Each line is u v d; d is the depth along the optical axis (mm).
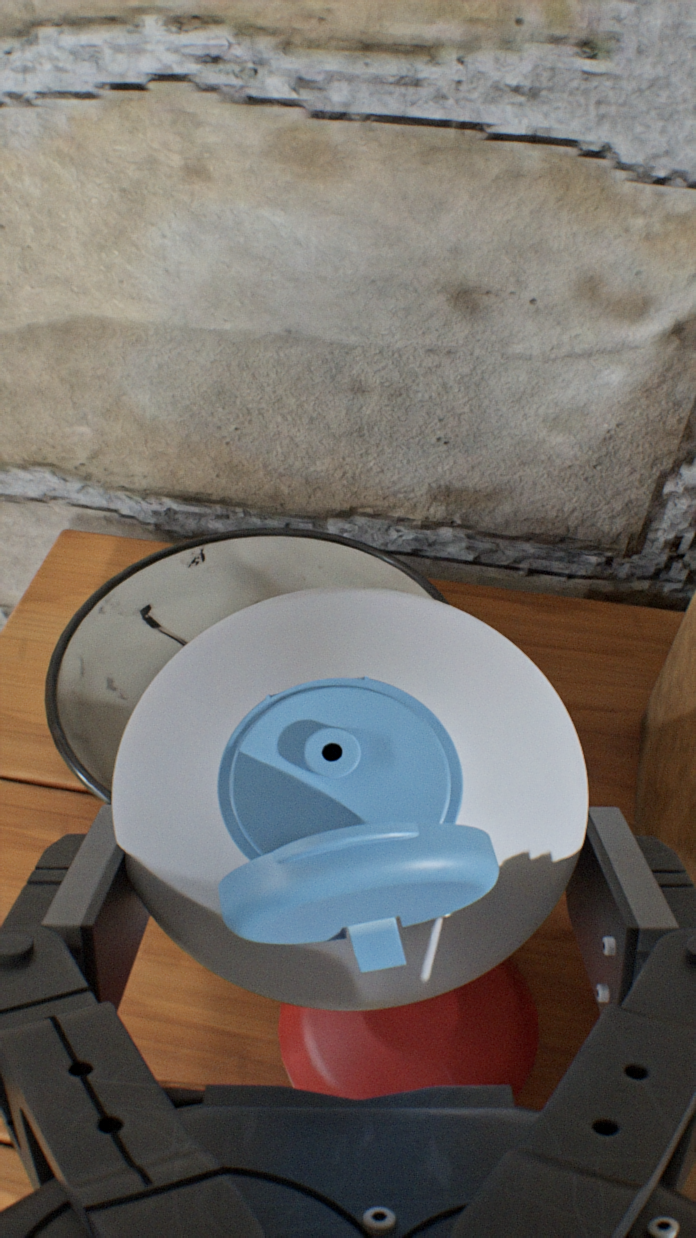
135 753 156
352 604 159
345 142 313
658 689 361
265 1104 106
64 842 164
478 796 142
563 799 152
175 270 364
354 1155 98
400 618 157
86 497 484
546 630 422
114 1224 79
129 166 333
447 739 122
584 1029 318
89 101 316
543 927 340
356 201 328
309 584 405
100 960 140
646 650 414
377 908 102
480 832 101
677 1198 91
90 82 310
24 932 132
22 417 444
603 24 266
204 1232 79
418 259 341
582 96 284
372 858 93
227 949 147
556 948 335
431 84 291
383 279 350
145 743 155
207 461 444
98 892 143
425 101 296
